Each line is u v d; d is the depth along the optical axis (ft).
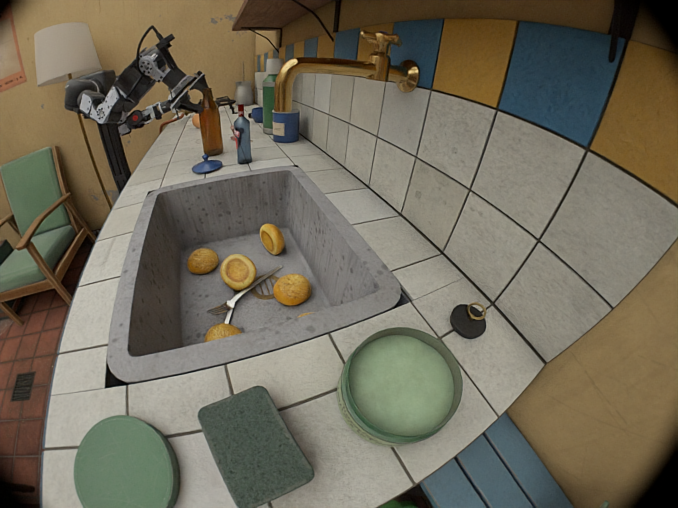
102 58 2.832
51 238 3.295
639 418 0.319
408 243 1.258
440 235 1.199
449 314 0.915
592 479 0.408
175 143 2.468
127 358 0.629
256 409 0.520
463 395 0.651
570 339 0.608
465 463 0.729
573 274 0.592
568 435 0.573
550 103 0.525
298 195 1.767
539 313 0.736
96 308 0.754
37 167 2.966
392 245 1.234
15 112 2.271
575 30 0.339
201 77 1.688
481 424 0.566
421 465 0.488
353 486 0.449
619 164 0.385
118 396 0.529
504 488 0.601
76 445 0.363
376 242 1.242
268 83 2.274
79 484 0.266
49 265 2.919
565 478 0.526
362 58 1.342
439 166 1.089
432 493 0.643
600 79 0.347
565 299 0.628
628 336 0.412
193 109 1.725
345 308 0.909
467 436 0.542
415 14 0.870
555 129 0.543
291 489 0.376
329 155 2.199
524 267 0.784
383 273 1.065
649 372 0.325
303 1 1.428
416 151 1.203
